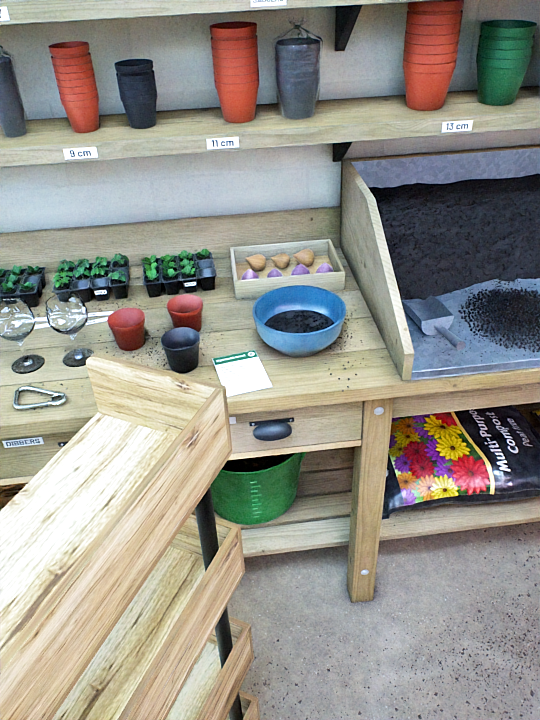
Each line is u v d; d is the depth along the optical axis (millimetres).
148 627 1105
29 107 1608
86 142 1443
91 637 727
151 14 1286
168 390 972
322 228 1861
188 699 1317
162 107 1647
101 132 1504
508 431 1981
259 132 1453
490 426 2009
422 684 1696
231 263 1796
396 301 1387
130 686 1022
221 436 955
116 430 1047
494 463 1877
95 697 1010
